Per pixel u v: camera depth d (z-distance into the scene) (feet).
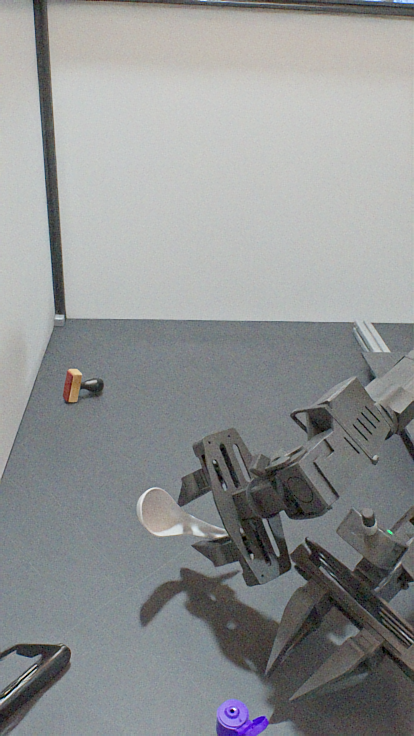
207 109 3.762
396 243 4.223
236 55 3.631
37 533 2.552
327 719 1.911
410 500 2.822
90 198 3.972
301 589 1.933
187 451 3.077
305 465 1.738
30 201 3.423
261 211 4.071
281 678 2.028
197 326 4.319
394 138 3.899
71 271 4.190
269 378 3.734
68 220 4.029
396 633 1.908
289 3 3.474
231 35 3.580
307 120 3.822
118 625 2.182
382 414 1.910
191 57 3.623
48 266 3.998
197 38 3.578
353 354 4.048
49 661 1.960
